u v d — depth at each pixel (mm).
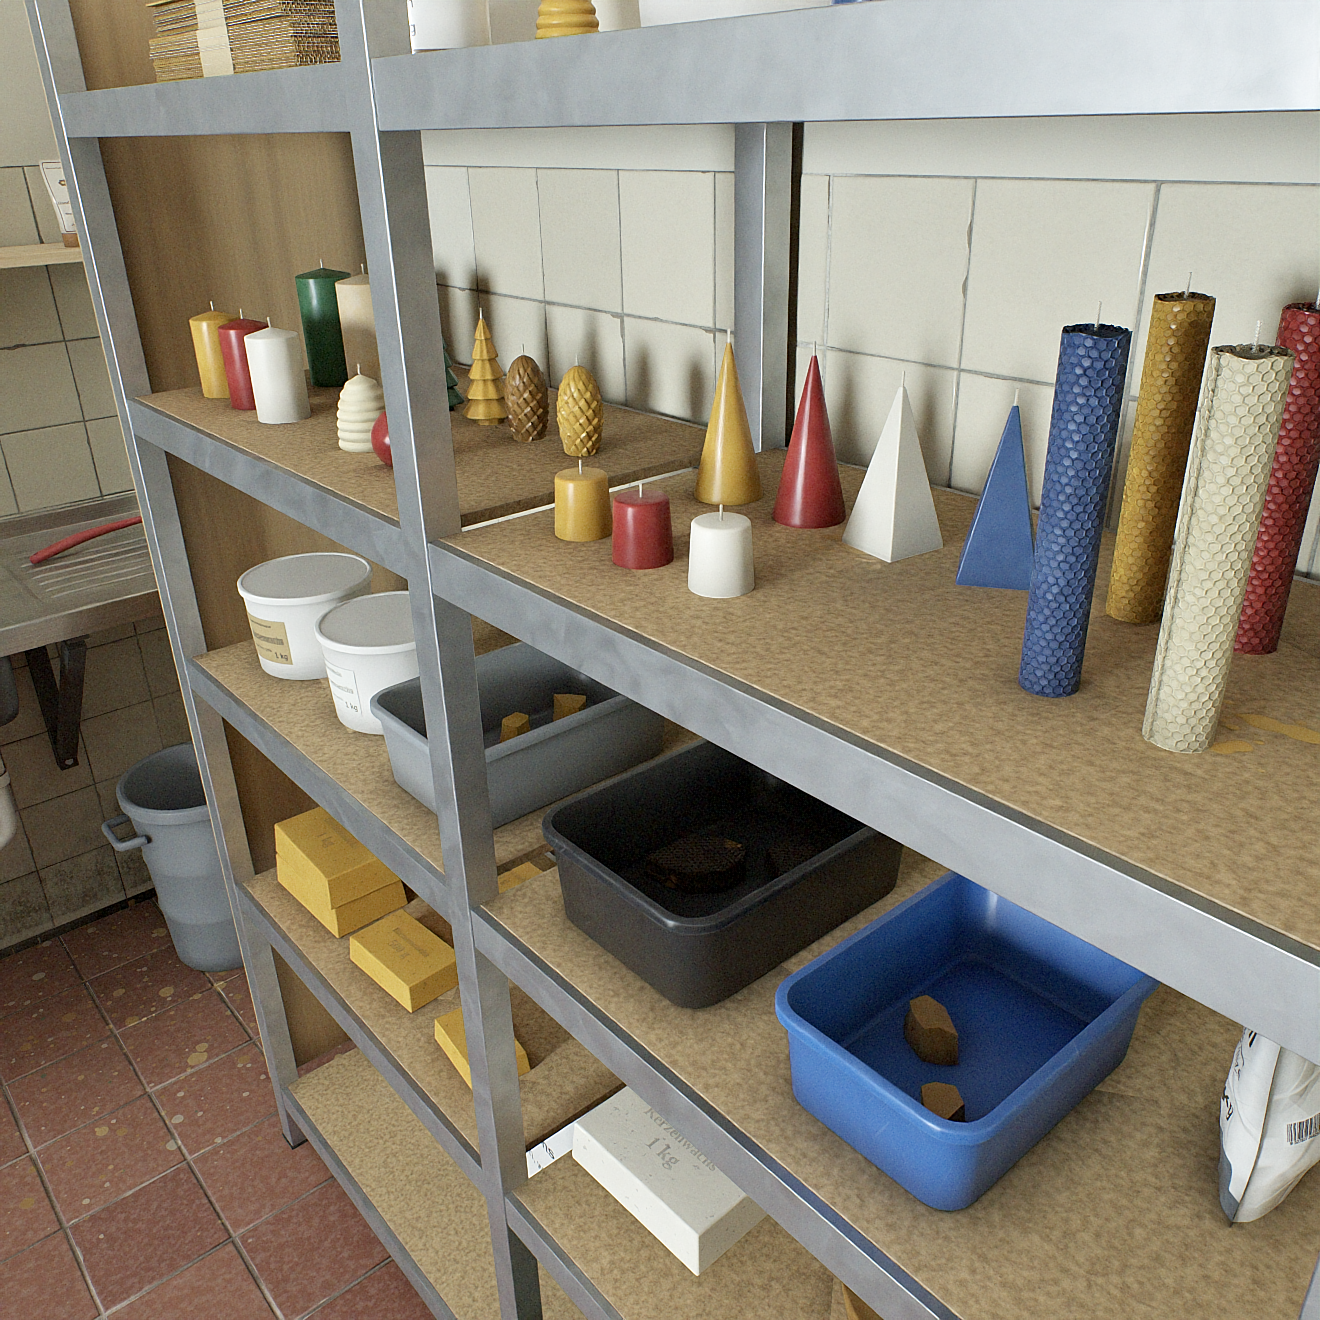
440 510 901
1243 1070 719
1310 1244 725
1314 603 746
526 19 1271
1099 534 601
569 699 1350
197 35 1185
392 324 836
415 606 949
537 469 1079
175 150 1407
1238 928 456
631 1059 896
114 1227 1841
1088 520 592
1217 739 590
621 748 1252
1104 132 822
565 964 983
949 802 556
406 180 799
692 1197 1093
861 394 1062
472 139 1417
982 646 699
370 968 1528
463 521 964
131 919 2559
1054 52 409
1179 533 547
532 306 1421
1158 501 690
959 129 908
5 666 1885
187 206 1436
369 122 777
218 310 1499
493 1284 1581
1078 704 628
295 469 1101
